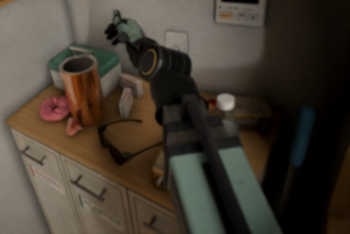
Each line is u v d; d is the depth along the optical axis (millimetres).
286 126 900
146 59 547
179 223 398
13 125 1065
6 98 1098
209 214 343
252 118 866
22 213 1289
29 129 1021
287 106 869
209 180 365
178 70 528
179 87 477
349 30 693
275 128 825
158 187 744
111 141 901
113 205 884
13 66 1092
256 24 795
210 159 358
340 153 615
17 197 1246
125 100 953
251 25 804
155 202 738
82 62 970
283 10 754
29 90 1175
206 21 896
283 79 838
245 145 798
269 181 978
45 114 1026
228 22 839
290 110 869
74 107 947
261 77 876
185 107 420
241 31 847
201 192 360
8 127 1133
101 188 879
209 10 874
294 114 867
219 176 341
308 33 744
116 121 920
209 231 332
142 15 1027
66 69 957
